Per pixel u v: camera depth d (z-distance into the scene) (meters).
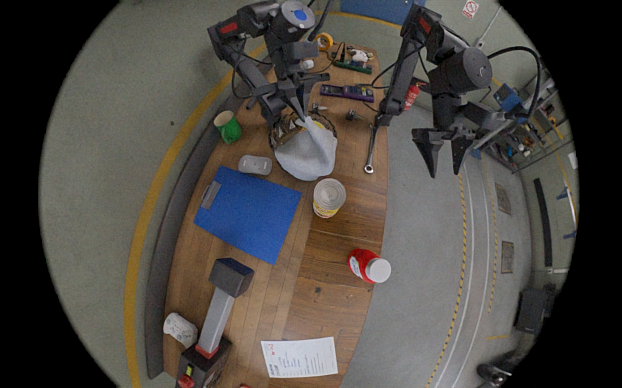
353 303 0.338
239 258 0.384
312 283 0.360
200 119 0.414
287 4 0.119
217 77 0.406
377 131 0.520
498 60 0.557
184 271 0.363
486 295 0.914
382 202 0.428
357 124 0.530
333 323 0.321
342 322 0.321
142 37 0.110
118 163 0.184
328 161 0.318
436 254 1.165
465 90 0.121
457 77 0.113
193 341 0.260
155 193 0.309
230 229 0.407
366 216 0.415
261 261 0.382
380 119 0.507
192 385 0.127
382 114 0.483
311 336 0.309
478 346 0.667
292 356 0.285
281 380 0.252
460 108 0.150
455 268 1.095
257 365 0.271
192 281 0.354
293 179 0.458
